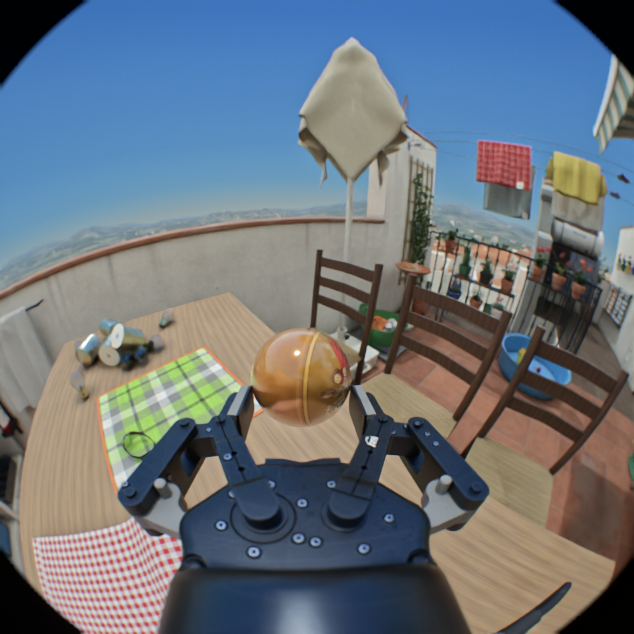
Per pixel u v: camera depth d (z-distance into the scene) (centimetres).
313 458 31.5
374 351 162.1
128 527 13.6
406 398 79.5
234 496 5.3
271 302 141.2
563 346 177.6
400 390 83.9
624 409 64.2
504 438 95.5
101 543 9.2
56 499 10.2
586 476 45.4
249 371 49.9
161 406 37.0
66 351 46.2
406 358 174.0
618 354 129.2
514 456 48.4
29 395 41.4
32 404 42.1
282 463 7.7
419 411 73.3
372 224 172.6
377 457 7.3
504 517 17.0
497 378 144.8
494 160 99.3
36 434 17.7
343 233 157.0
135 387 40.1
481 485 5.3
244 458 7.0
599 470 41.4
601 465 43.1
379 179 105.9
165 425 33.2
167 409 36.6
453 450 7.7
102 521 12.8
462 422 112.8
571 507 36.1
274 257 130.1
